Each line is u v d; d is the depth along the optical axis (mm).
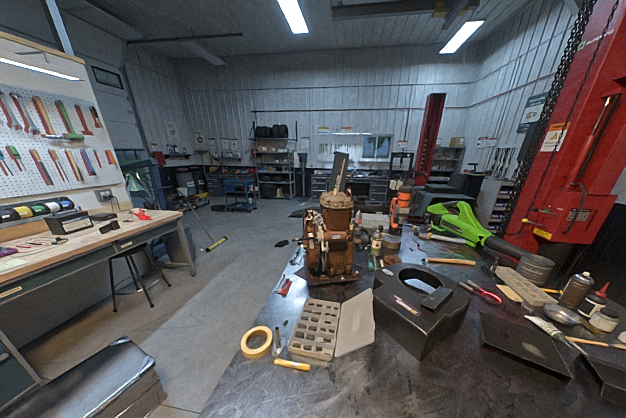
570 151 1329
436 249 1429
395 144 5838
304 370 624
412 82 5241
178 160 6366
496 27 4218
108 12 3959
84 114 1829
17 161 1480
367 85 5410
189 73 6009
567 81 1344
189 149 6775
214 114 6327
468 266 1219
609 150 1246
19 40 1460
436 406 540
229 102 6132
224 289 2266
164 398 1255
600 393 576
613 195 1248
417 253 1368
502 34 4185
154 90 5464
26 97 1502
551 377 615
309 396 558
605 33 1152
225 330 1750
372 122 5724
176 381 1358
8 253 1257
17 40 1451
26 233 1544
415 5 3004
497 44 4314
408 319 672
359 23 4178
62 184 1719
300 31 3805
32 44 1519
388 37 4666
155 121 5548
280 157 6256
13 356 1151
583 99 1242
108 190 2028
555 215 1373
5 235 1450
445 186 2998
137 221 1890
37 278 1219
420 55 5015
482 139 4577
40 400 972
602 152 1281
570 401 556
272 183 6681
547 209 1428
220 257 2944
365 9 3109
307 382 592
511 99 3801
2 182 1423
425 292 984
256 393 563
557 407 542
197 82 6066
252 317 1891
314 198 6179
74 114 1764
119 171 2151
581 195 1274
